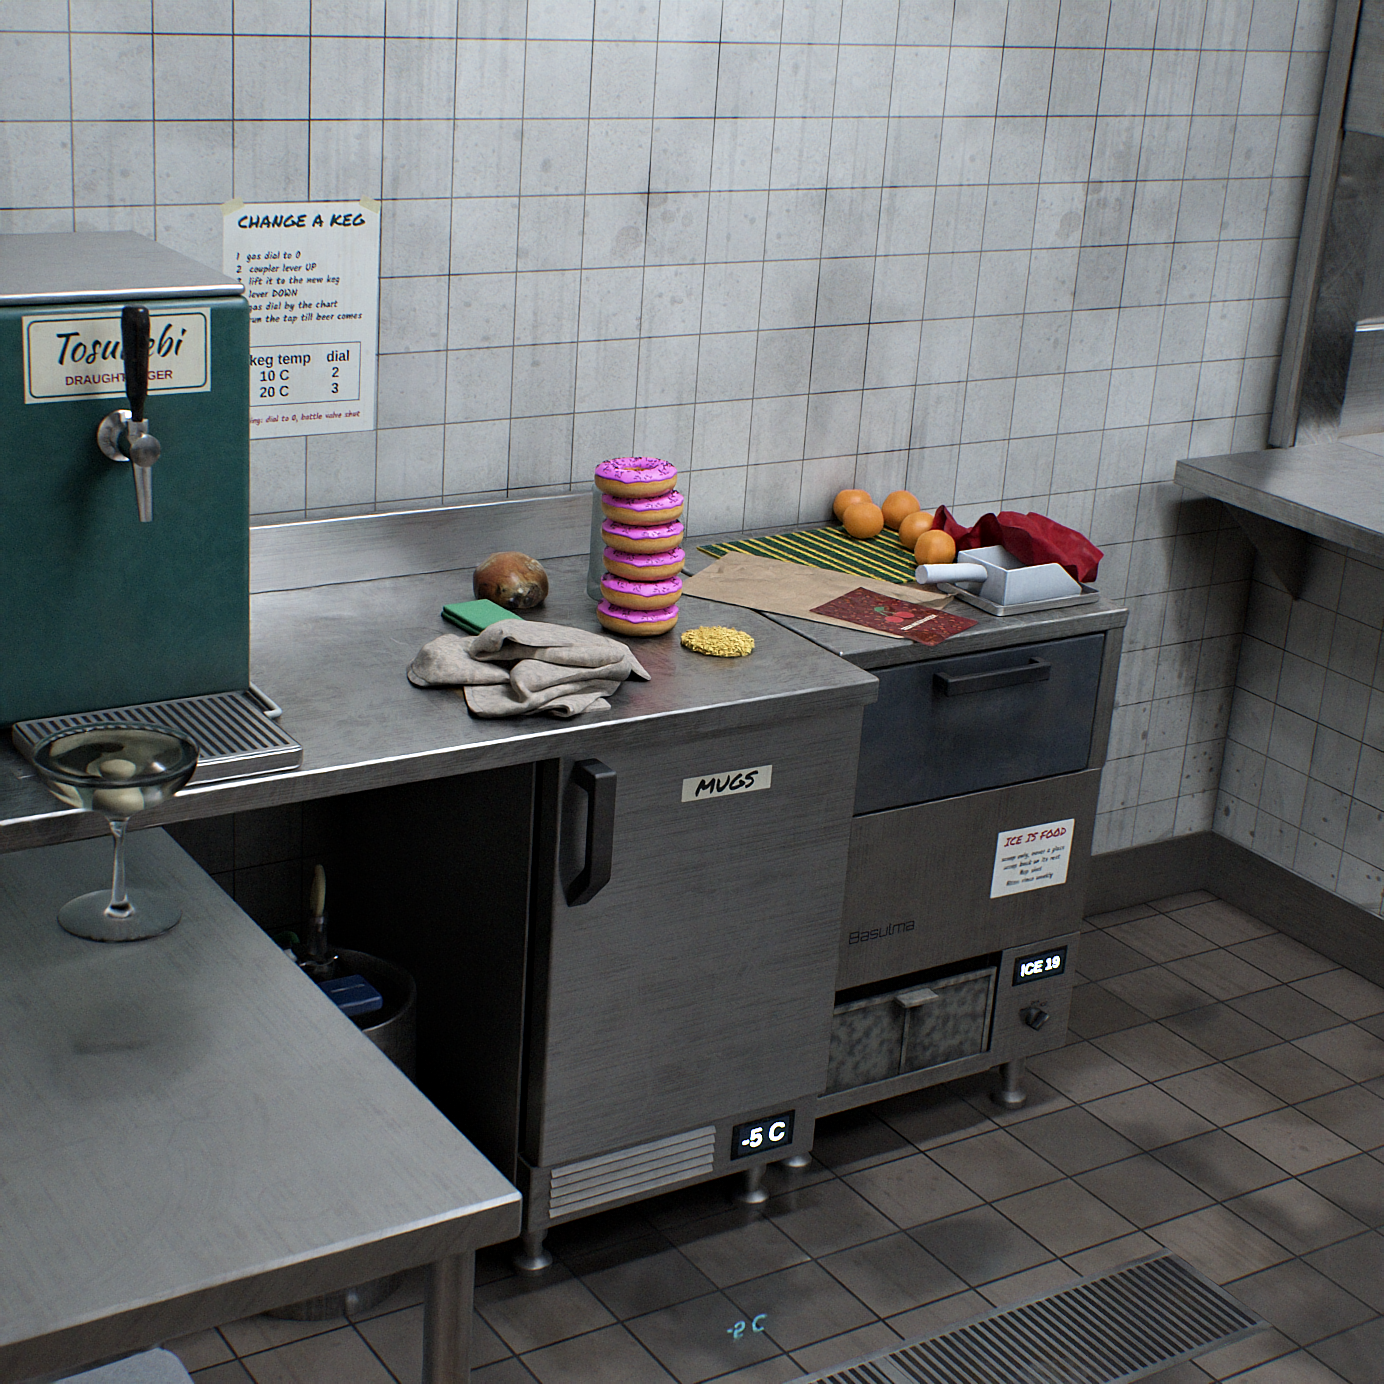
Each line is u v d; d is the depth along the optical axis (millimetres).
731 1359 2890
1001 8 3408
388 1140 1812
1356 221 3884
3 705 2492
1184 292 3797
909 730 3088
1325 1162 3430
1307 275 3871
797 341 3405
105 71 2730
